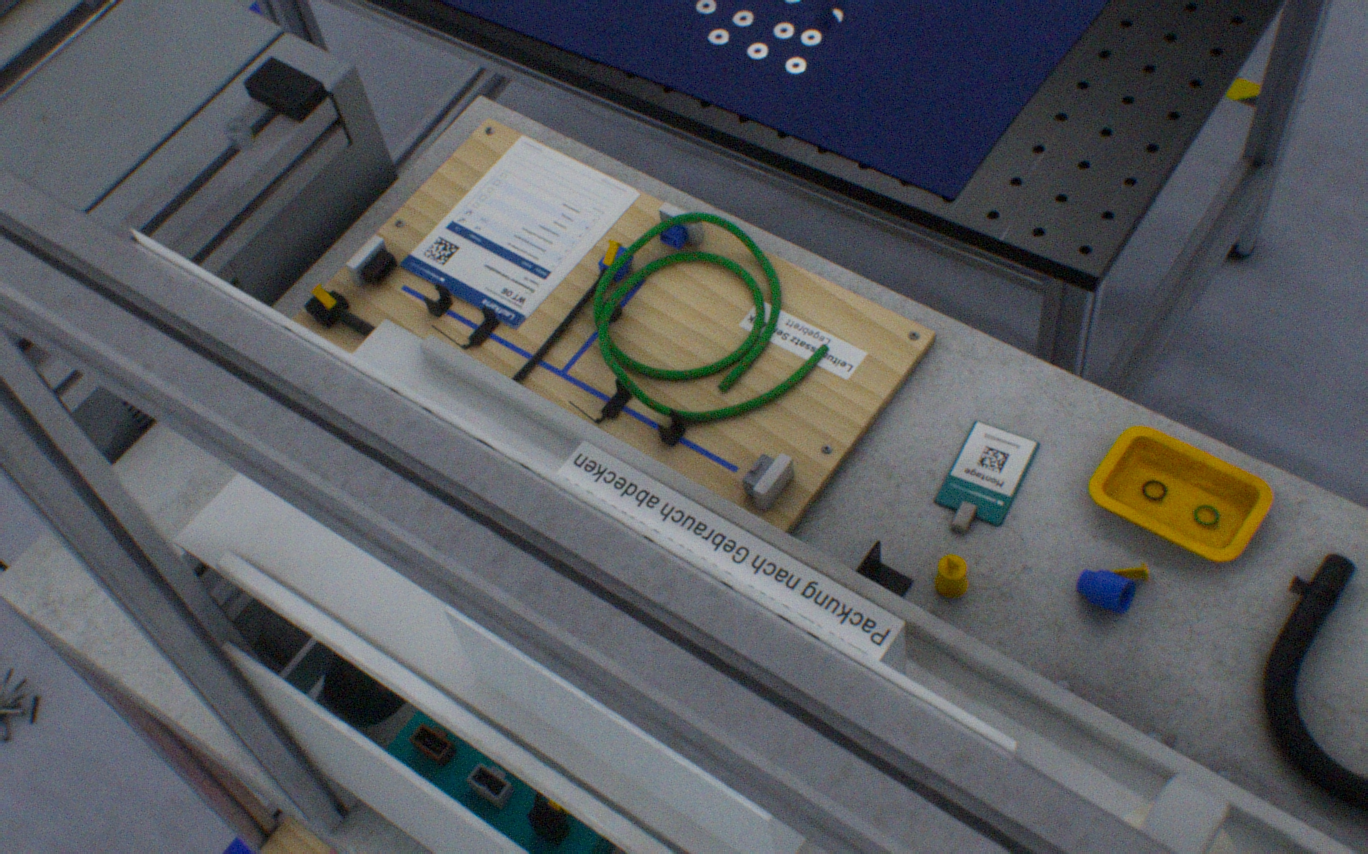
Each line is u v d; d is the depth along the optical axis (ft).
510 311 5.207
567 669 1.616
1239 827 2.899
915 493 4.732
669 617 1.577
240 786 6.374
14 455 2.827
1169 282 7.712
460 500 1.687
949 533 4.649
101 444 2.995
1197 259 7.806
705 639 1.560
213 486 5.051
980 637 4.467
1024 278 5.819
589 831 4.155
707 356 5.026
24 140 5.301
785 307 5.090
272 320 1.813
